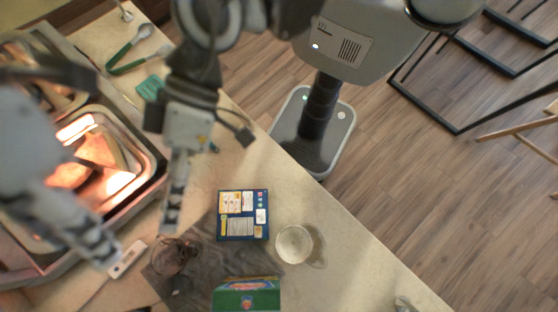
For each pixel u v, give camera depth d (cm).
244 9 22.6
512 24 175.0
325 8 55.4
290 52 171.8
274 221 56.3
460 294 136.3
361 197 147.9
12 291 50.8
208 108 25.5
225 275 53.2
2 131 12.3
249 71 167.3
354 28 56.0
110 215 50.2
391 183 150.4
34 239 47.0
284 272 53.6
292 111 134.0
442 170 153.2
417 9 48.0
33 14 160.3
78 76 17.7
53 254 48.3
